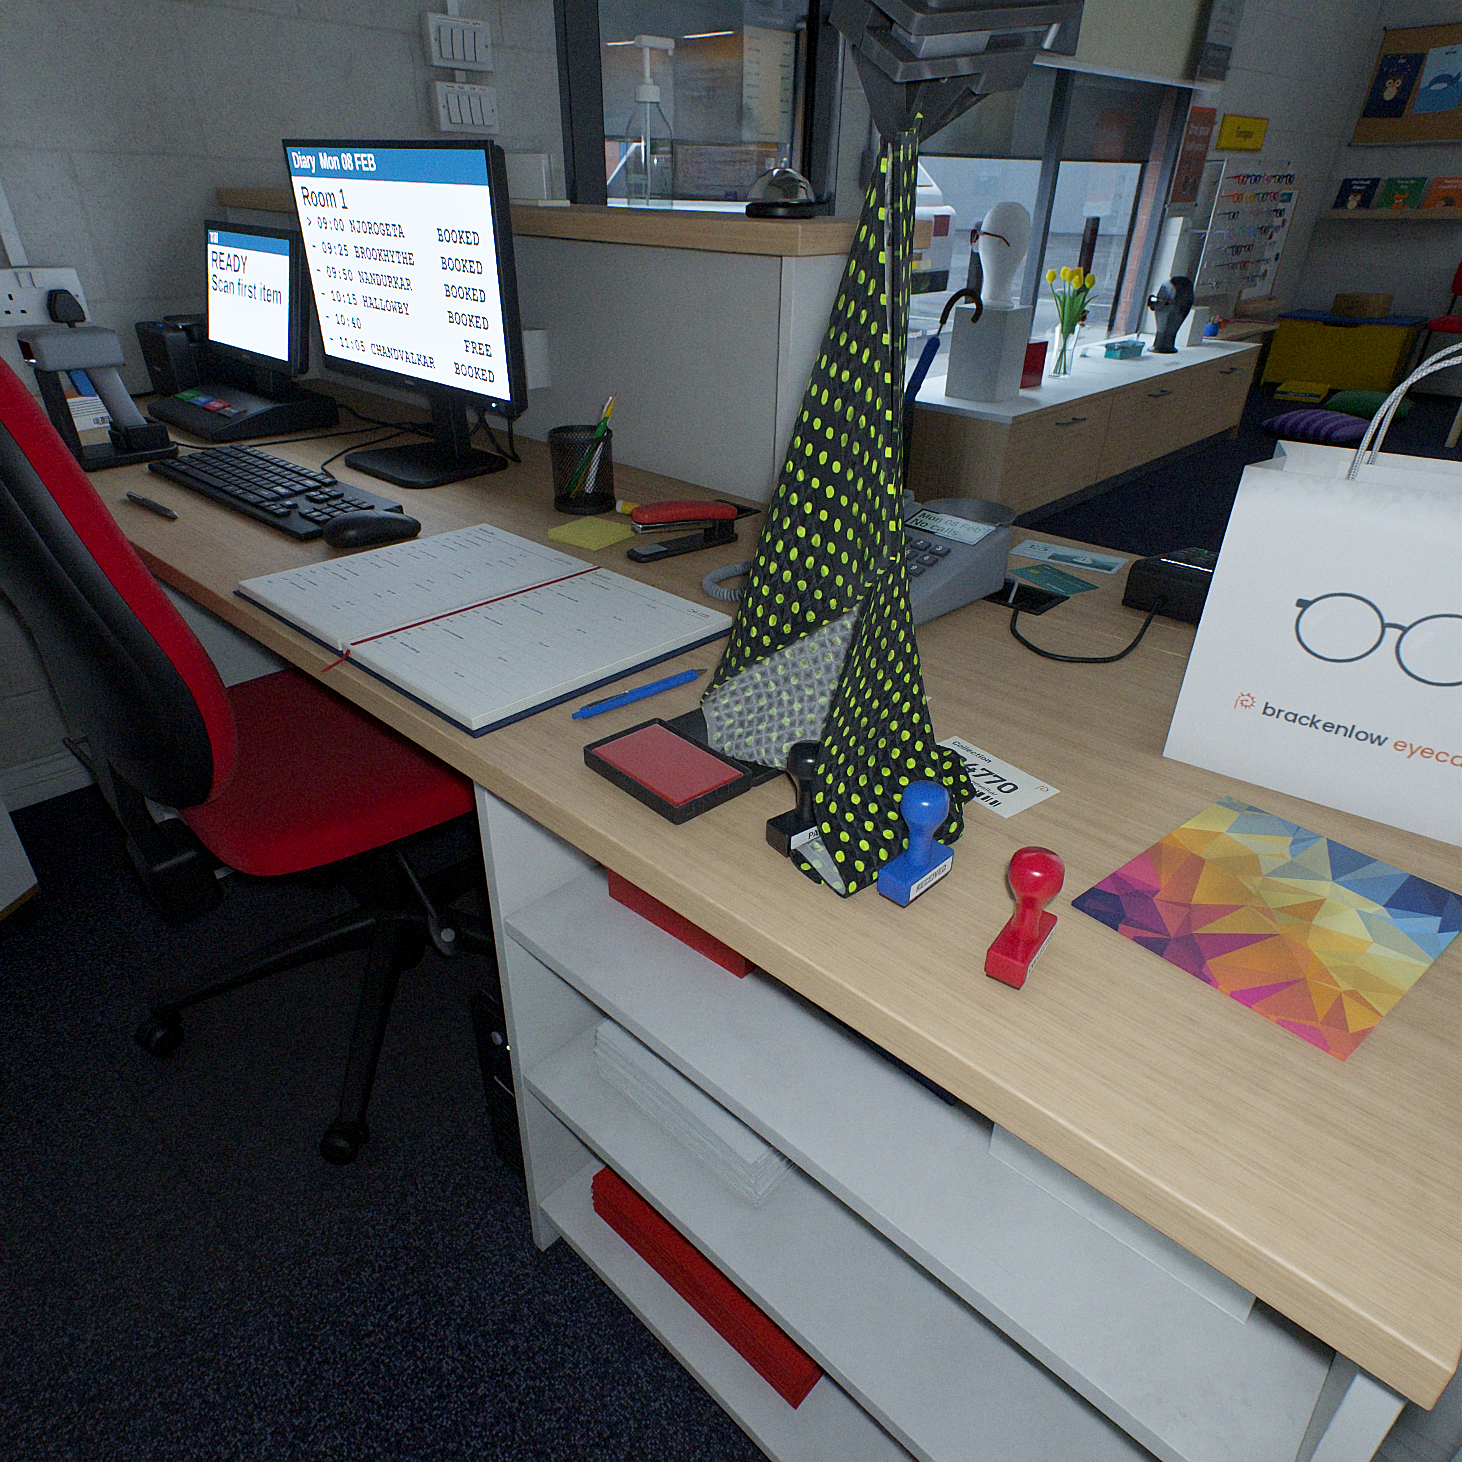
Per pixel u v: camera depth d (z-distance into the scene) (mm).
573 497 1322
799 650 695
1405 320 5894
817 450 562
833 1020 817
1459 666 615
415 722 791
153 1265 1160
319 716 1336
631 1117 982
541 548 1112
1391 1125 460
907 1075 768
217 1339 1089
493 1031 1132
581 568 1061
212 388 1709
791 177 1138
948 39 422
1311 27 5161
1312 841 651
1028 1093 470
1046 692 844
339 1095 1369
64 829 1911
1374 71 5836
